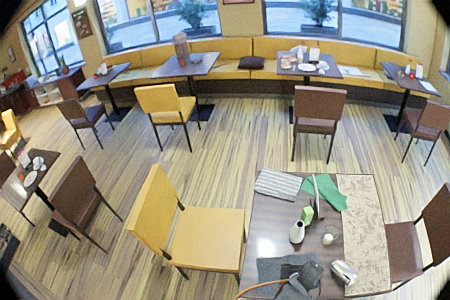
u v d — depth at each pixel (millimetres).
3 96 4349
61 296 1363
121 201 2173
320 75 2072
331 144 2043
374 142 2339
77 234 1891
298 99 1765
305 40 2864
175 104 2126
